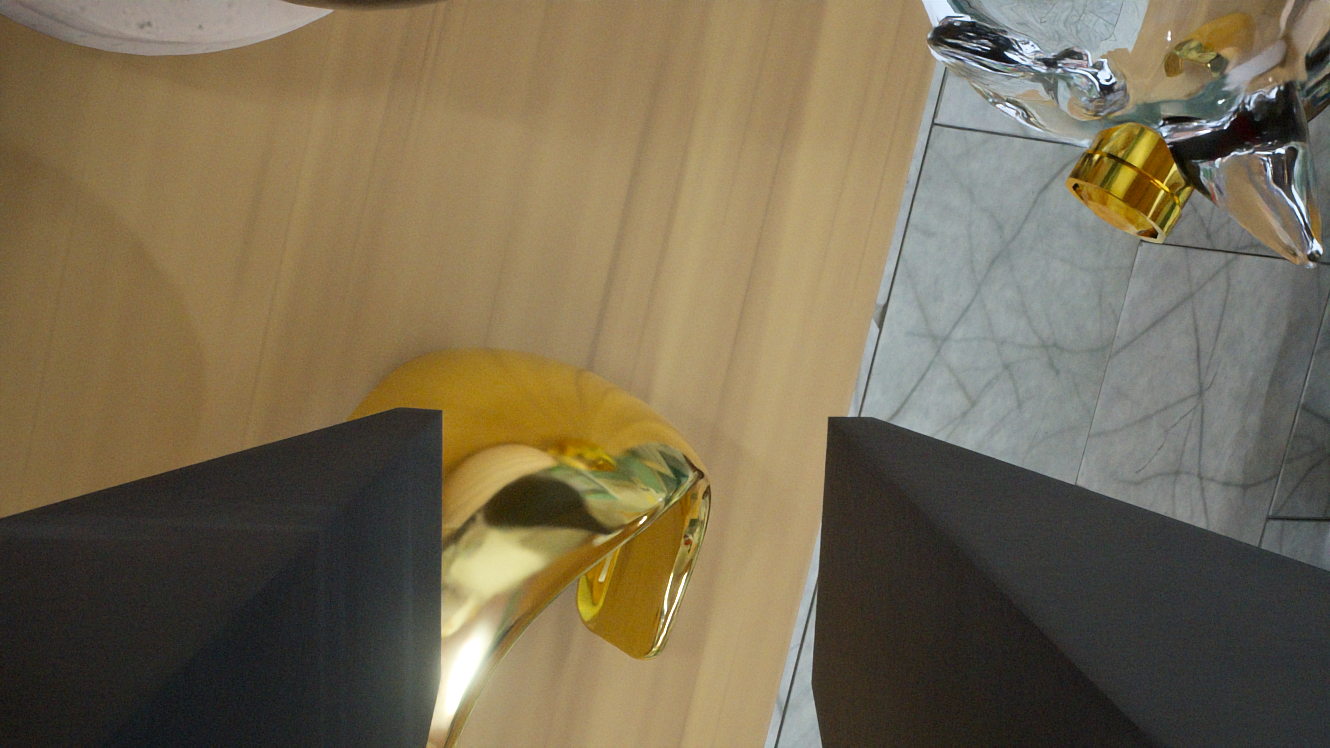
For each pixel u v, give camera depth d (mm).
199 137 363
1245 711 71
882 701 100
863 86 430
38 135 349
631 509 372
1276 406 1854
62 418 363
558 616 425
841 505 107
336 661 92
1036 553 88
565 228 404
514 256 400
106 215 358
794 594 454
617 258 411
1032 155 1645
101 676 71
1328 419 1891
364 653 96
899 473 99
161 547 85
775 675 457
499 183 394
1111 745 72
